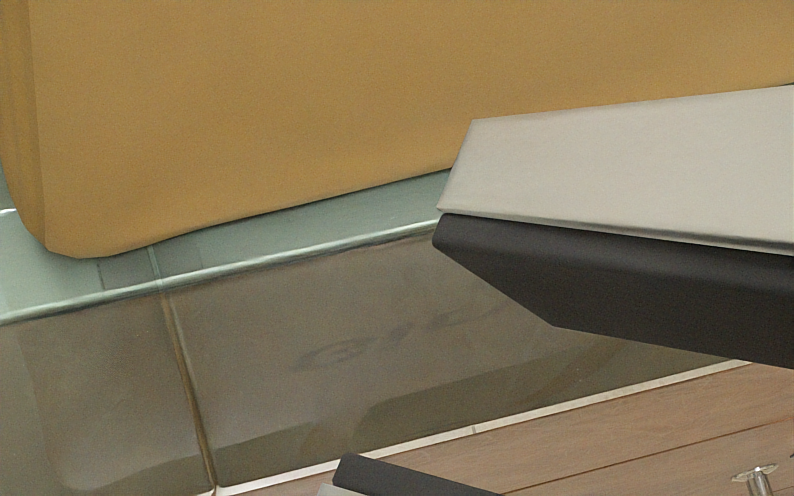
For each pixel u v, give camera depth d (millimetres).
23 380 267
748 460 640
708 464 610
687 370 290
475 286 285
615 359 288
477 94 248
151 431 269
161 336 273
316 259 281
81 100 202
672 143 84
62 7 179
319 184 261
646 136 85
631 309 91
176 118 219
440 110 250
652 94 273
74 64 192
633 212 84
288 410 275
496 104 256
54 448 266
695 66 268
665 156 84
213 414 272
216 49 203
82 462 266
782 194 78
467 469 437
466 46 228
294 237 281
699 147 83
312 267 280
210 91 215
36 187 235
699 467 611
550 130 90
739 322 85
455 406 280
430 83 237
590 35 239
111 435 268
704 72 272
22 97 207
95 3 178
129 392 270
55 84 198
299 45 210
